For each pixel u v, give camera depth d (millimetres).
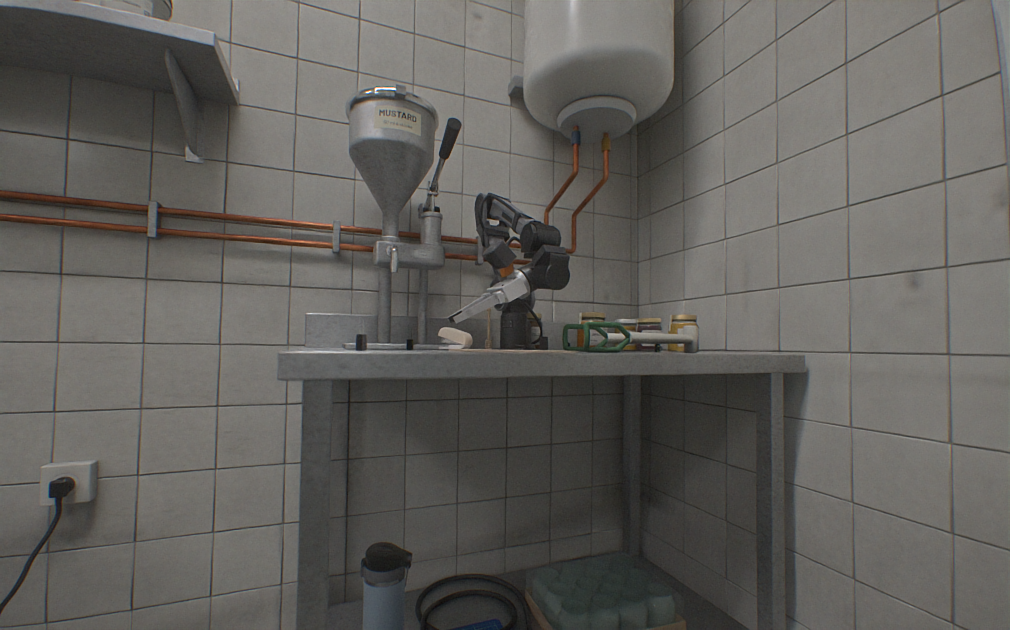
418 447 1240
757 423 985
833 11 940
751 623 1085
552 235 925
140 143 1025
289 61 1146
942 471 754
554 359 730
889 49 842
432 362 656
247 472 1085
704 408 1241
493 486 1317
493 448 1324
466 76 1323
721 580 1171
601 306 1474
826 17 953
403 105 962
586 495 1433
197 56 909
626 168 1528
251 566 1082
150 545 1010
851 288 893
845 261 905
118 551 989
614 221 1503
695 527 1259
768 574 951
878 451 842
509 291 885
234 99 1067
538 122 1408
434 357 658
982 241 714
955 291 744
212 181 1075
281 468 1112
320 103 1170
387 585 833
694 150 1298
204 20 1079
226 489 1067
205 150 1072
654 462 1428
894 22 835
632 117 1172
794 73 1017
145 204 1025
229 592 1064
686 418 1304
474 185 1323
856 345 882
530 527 1357
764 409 970
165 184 1040
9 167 940
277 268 1122
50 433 953
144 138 1028
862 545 864
